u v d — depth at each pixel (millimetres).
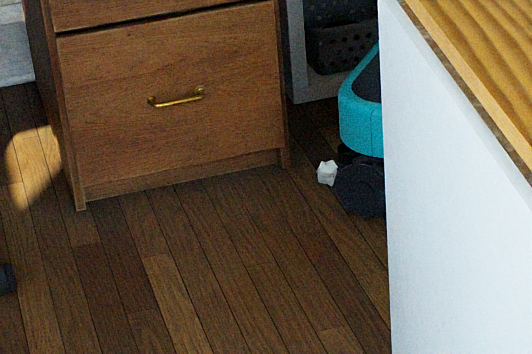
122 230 2433
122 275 2295
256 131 2516
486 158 1015
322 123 2759
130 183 2548
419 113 1219
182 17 2366
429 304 1301
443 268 1217
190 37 2388
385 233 2349
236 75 2450
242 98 2475
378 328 2095
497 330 1059
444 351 1265
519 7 1204
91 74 2367
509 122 1009
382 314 2128
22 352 2114
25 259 2369
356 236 2348
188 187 2559
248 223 2418
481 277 1084
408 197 1324
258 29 2419
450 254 1181
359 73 2394
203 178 2586
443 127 1136
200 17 2376
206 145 2500
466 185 1088
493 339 1076
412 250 1343
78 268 2327
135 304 2211
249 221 2425
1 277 2239
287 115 2807
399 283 1439
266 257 2309
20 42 3031
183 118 2460
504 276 1015
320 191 2503
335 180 2389
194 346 2091
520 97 1039
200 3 2363
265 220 2423
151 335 2128
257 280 2246
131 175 2485
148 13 2344
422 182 1250
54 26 2306
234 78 2451
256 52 2439
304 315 2143
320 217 2417
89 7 2308
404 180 1331
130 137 2447
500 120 1032
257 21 2411
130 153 2463
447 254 1192
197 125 2475
